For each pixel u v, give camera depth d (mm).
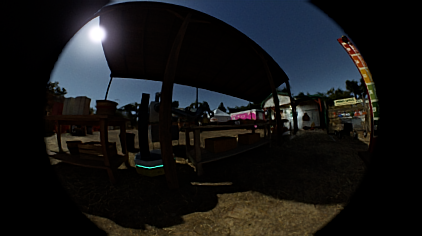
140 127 825
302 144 1479
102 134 454
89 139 1672
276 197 378
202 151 1300
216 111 15762
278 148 1589
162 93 647
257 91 4673
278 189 462
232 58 2471
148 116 965
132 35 1064
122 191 365
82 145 350
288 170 703
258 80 3806
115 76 1950
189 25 1289
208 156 1068
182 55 2257
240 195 501
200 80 3605
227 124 1200
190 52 2195
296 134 2860
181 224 222
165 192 523
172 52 697
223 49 2189
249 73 3340
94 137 2199
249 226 189
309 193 261
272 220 185
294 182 471
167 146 631
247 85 4201
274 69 2968
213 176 853
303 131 3332
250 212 303
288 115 5324
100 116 441
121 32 784
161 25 1105
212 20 1200
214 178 809
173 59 702
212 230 190
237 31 1531
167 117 656
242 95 5163
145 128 864
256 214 273
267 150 1588
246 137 1626
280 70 3010
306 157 850
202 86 3741
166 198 449
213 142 1199
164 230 149
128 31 888
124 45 1238
